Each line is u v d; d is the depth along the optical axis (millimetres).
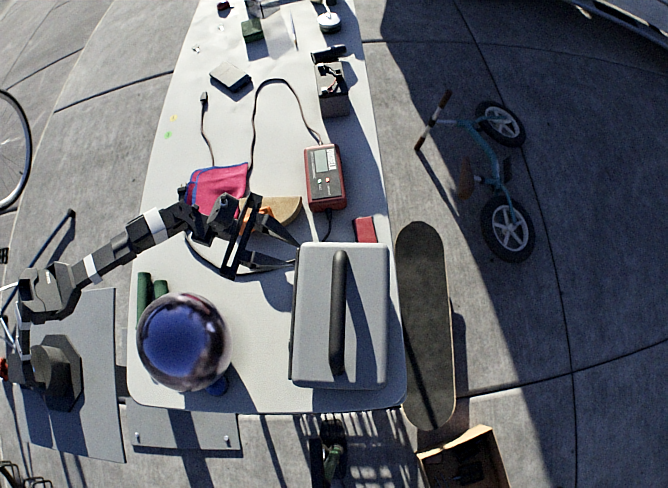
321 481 708
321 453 741
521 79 1882
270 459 1259
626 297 1384
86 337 743
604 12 1744
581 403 1238
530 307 1416
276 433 1299
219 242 790
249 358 697
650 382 1215
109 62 2224
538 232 1534
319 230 786
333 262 538
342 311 508
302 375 524
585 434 1183
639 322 1331
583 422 1205
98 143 1901
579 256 1478
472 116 1783
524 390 1294
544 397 1272
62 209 1747
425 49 1988
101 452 637
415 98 1839
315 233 784
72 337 743
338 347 489
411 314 1355
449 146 1718
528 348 1354
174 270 772
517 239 1470
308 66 972
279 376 681
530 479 1145
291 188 827
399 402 666
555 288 1435
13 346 1379
